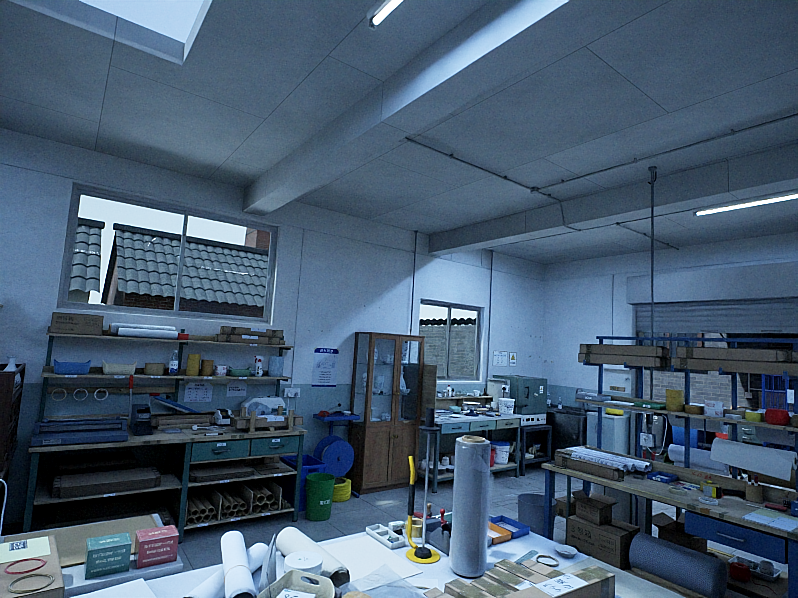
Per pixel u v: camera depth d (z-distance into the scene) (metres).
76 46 2.408
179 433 3.659
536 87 2.555
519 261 7.125
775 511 2.504
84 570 1.500
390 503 4.649
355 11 2.050
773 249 5.062
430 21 2.087
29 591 1.067
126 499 3.568
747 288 5.021
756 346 7.289
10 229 3.469
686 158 3.321
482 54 1.942
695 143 3.036
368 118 2.680
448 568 1.738
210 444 3.619
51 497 3.057
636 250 6.179
